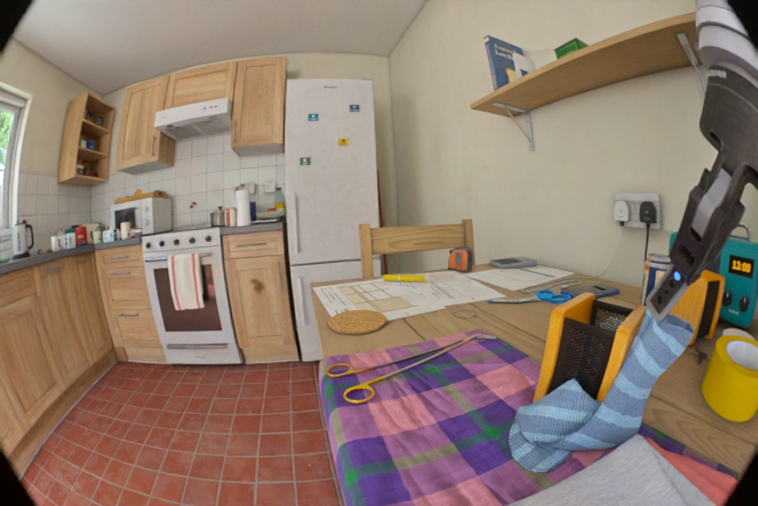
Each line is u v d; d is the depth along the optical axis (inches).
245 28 56.02
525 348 13.19
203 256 54.76
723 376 3.04
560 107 27.44
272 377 60.12
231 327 60.32
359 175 64.23
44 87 20.13
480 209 49.11
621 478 2.91
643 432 4.72
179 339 56.46
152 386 46.61
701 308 7.07
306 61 78.39
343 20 61.49
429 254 72.24
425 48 59.49
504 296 22.32
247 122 65.90
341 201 63.85
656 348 4.71
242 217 58.52
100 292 48.34
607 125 21.26
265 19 54.34
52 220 38.45
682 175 13.27
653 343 4.82
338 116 61.08
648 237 17.34
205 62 67.43
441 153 60.81
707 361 5.56
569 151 27.84
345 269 65.96
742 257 5.34
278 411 47.43
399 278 29.61
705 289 6.91
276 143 69.21
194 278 54.42
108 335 48.83
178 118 55.15
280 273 63.42
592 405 5.65
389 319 19.25
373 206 66.01
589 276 25.43
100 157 57.62
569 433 5.91
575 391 6.28
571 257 29.78
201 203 75.28
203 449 32.59
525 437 6.70
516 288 24.24
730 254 6.57
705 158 10.04
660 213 16.32
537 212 35.28
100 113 54.21
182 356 57.30
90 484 11.63
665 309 4.46
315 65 79.46
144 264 52.02
